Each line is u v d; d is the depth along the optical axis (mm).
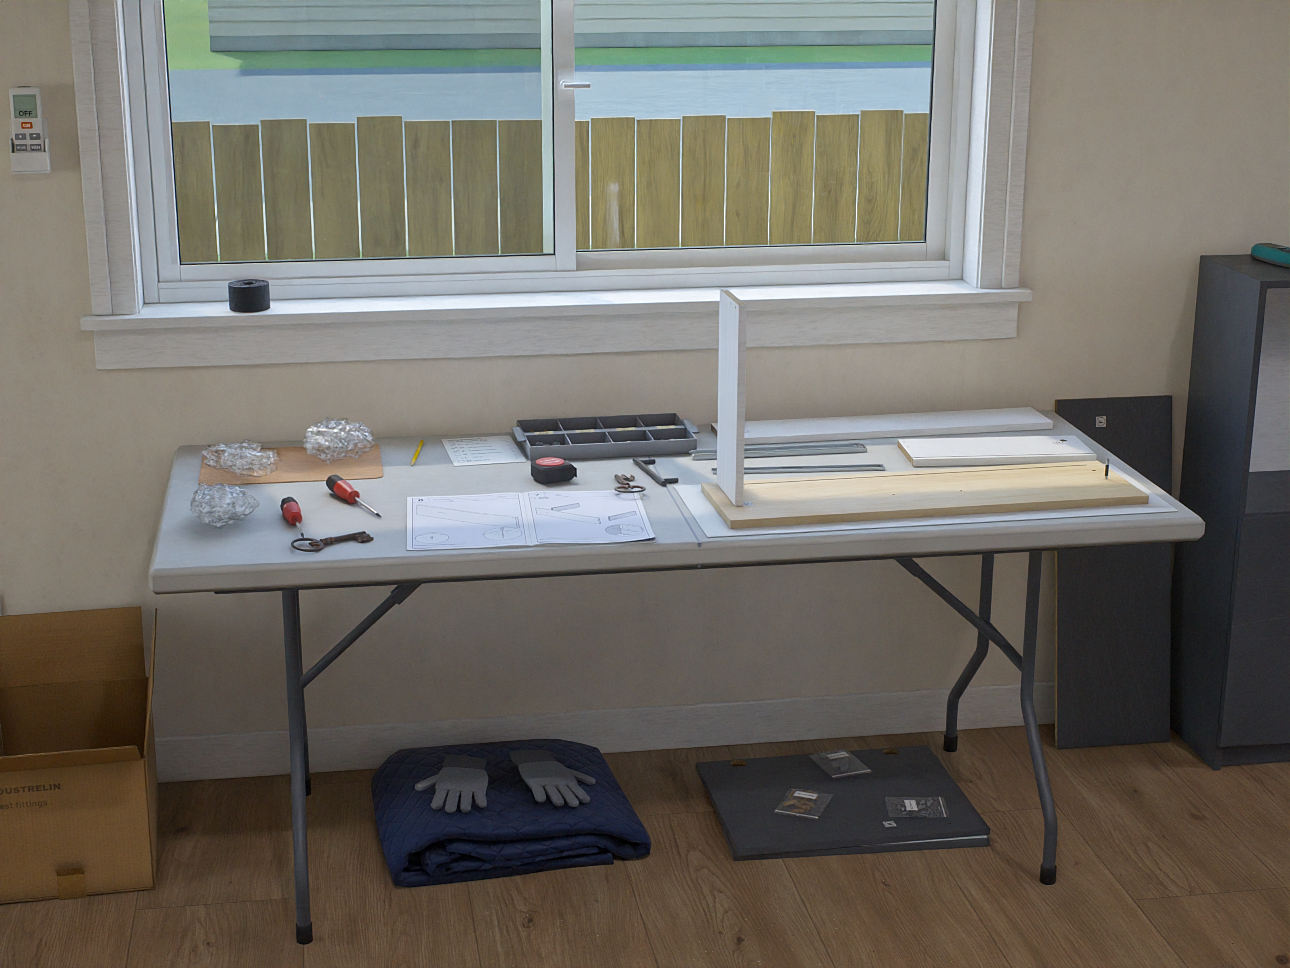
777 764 4176
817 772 4139
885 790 4059
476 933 3572
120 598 4039
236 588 3258
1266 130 4151
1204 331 4181
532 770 3946
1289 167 4183
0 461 3918
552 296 4047
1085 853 3873
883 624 4337
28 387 3885
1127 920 3625
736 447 3469
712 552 3370
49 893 3673
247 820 3994
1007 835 3944
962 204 4181
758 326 4077
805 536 3402
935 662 4385
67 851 3656
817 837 3860
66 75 3728
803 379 4143
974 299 4106
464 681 4215
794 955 3503
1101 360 4241
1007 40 3995
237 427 3976
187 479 3706
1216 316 4122
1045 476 3683
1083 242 4156
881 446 3938
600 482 3698
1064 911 3656
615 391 4083
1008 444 3901
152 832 3720
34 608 4016
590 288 4102
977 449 3866
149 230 3922
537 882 3753
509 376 4037
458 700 4225
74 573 4008
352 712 4194
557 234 4064
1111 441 4264
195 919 3615
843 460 3843
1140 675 4338
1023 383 4227
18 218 3789
